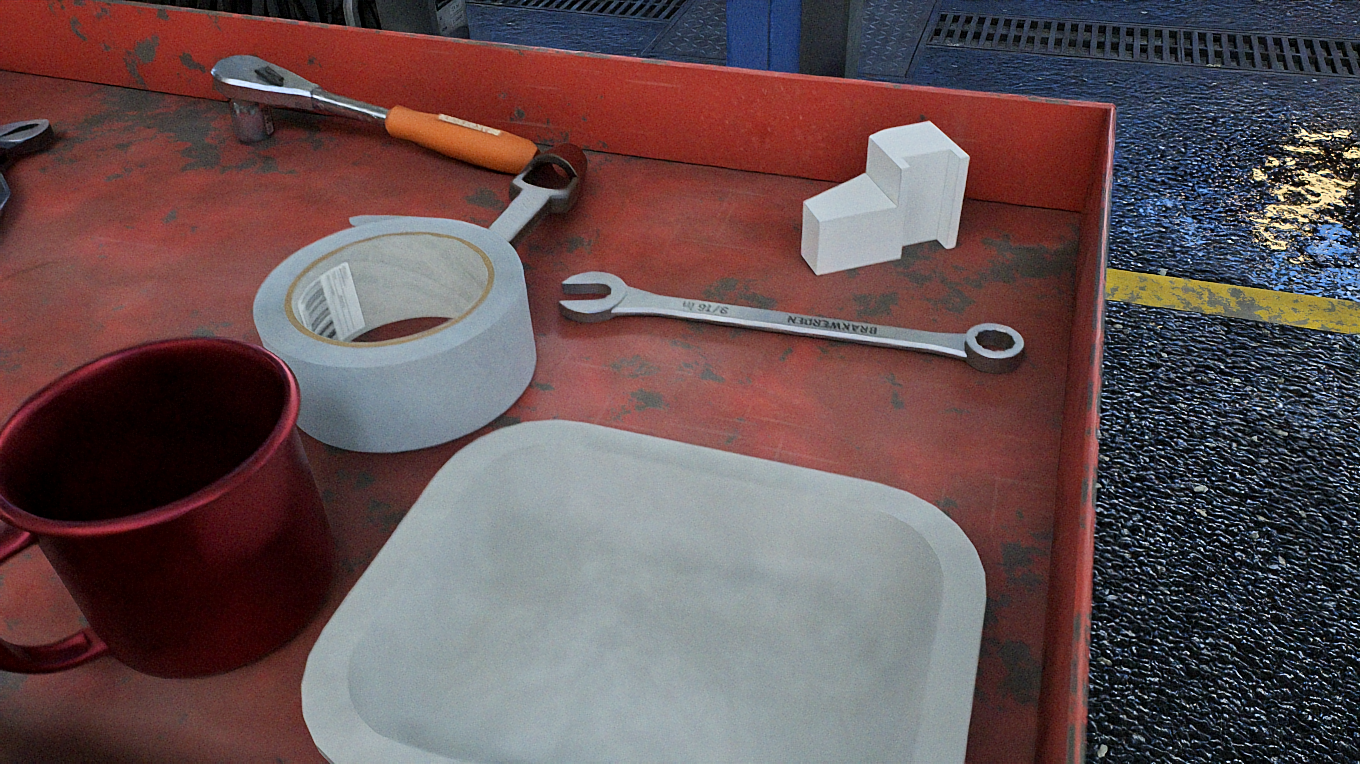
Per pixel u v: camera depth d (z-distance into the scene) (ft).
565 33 9.412
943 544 1.113
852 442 1.383
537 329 1.603
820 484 1.188
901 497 1.168
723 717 1.060
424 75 2.064
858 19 3.627
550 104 2.010
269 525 1.069
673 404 1.456
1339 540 4.586
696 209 1.864
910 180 1.669
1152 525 4.683
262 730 1.084
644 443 1.251
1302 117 7.613
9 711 1.116
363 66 2.098
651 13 9.716
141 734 1.087
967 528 1.260
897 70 8.539
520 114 2.047
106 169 2.053
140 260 1.794
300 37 2.105
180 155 2.091
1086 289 1.411
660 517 1.243
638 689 1.088
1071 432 1.244
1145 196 6.863
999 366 1.471
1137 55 8.566
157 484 1.244
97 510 1.186
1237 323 5.789
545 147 2.069
